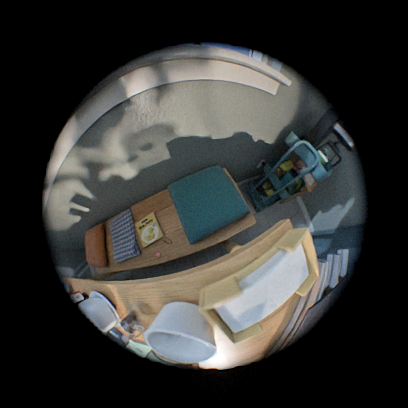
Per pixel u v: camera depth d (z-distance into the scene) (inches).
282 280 2.83
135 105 3.69
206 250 31.01
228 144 14.49
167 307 2.80
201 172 15.92
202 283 4.06
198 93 4.96
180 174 17.91
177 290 3.87
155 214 17.02
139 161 10.29
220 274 4.23
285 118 8.84
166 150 11.11
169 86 3.40
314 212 26.29
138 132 6.55
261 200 28.12
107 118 2.95
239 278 3.87
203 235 13.18
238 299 2.75
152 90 3.14
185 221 13.43
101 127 3.19
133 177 12.20
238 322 2.16
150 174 13.86
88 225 13.22
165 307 2.83
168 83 2.98
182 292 3.83
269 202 31.25
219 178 15.28
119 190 12.52
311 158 7.93
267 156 22.99
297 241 3.04
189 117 7.66
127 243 14.43
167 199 17.99
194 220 13.15
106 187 9.90
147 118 5.65
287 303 2.77
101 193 9.97
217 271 4.30
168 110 5.89
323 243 15.73
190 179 15.37
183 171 17.43
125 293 3.34
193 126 9.11
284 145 18.64
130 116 4.40
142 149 8.90
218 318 2.45
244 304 2.61
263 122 10.26
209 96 5.53
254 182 34.04
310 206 28.37
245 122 10.13
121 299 3.03
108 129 3.94
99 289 2.82
